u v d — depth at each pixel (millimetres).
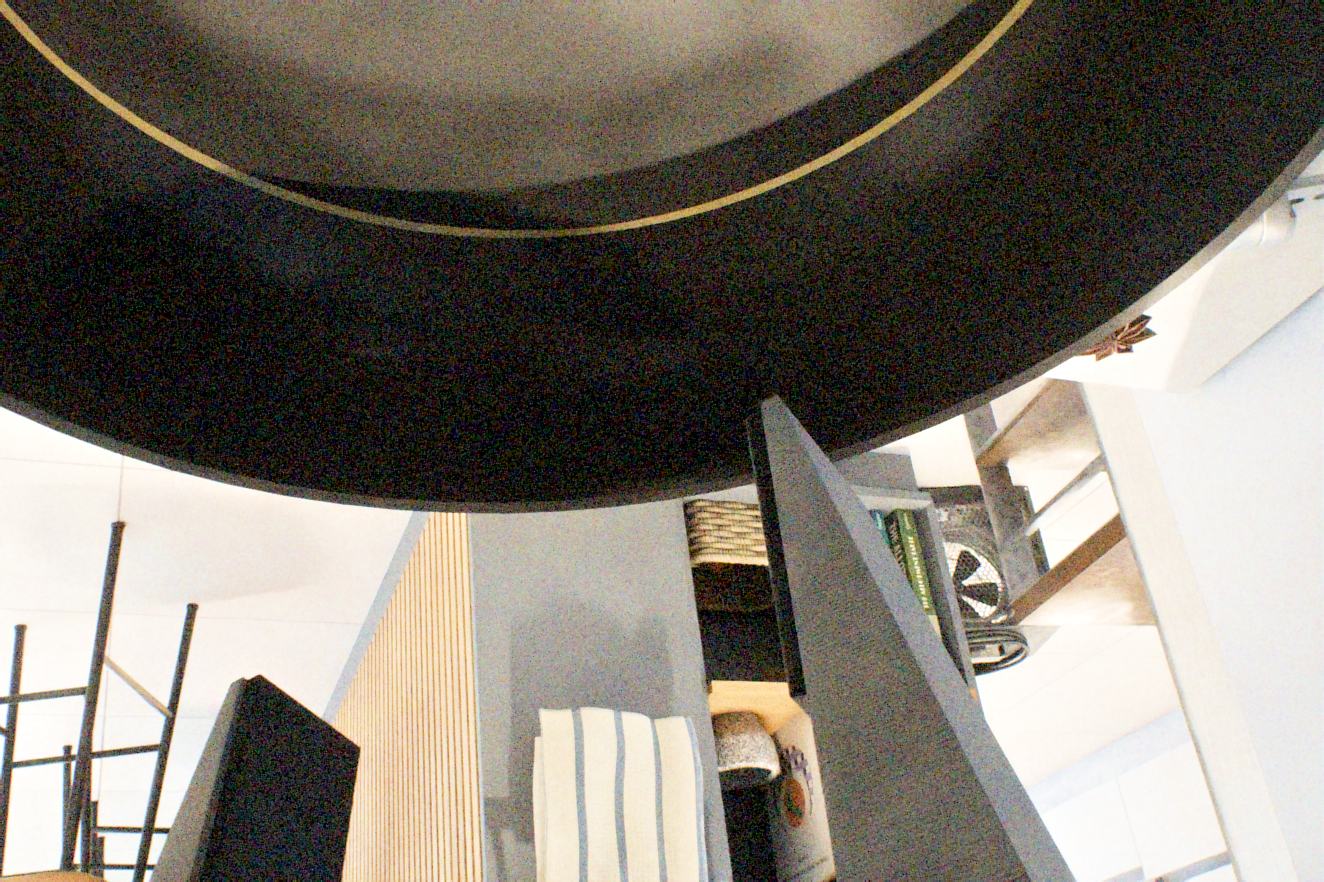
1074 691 3793
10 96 332
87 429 338
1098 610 2047
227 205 381
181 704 3185
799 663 97
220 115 361
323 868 134
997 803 82
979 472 2197
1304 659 494
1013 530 2154
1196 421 556
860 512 120
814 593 100
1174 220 329
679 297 417
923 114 384
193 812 128
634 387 412
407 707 2352
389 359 403
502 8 340
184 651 2654
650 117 379
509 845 1785
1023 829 85
